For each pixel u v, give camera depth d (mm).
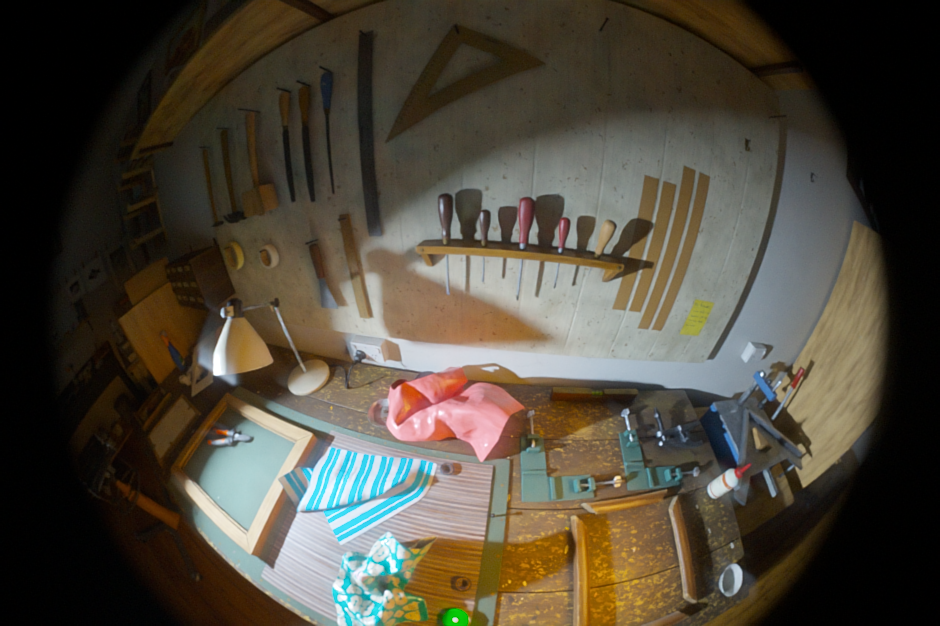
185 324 755
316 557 294
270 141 404
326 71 306
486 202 461
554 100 320
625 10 148
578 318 575
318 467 473
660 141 309
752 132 193
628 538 329
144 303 486
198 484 320
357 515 398
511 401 577
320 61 288
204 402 566
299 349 895
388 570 263
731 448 447
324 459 501
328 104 339
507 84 317
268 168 448
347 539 346
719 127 234
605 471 486
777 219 291
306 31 239
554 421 633
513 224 478
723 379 642
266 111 352
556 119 342
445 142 401
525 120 355
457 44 270
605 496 430
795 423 389
